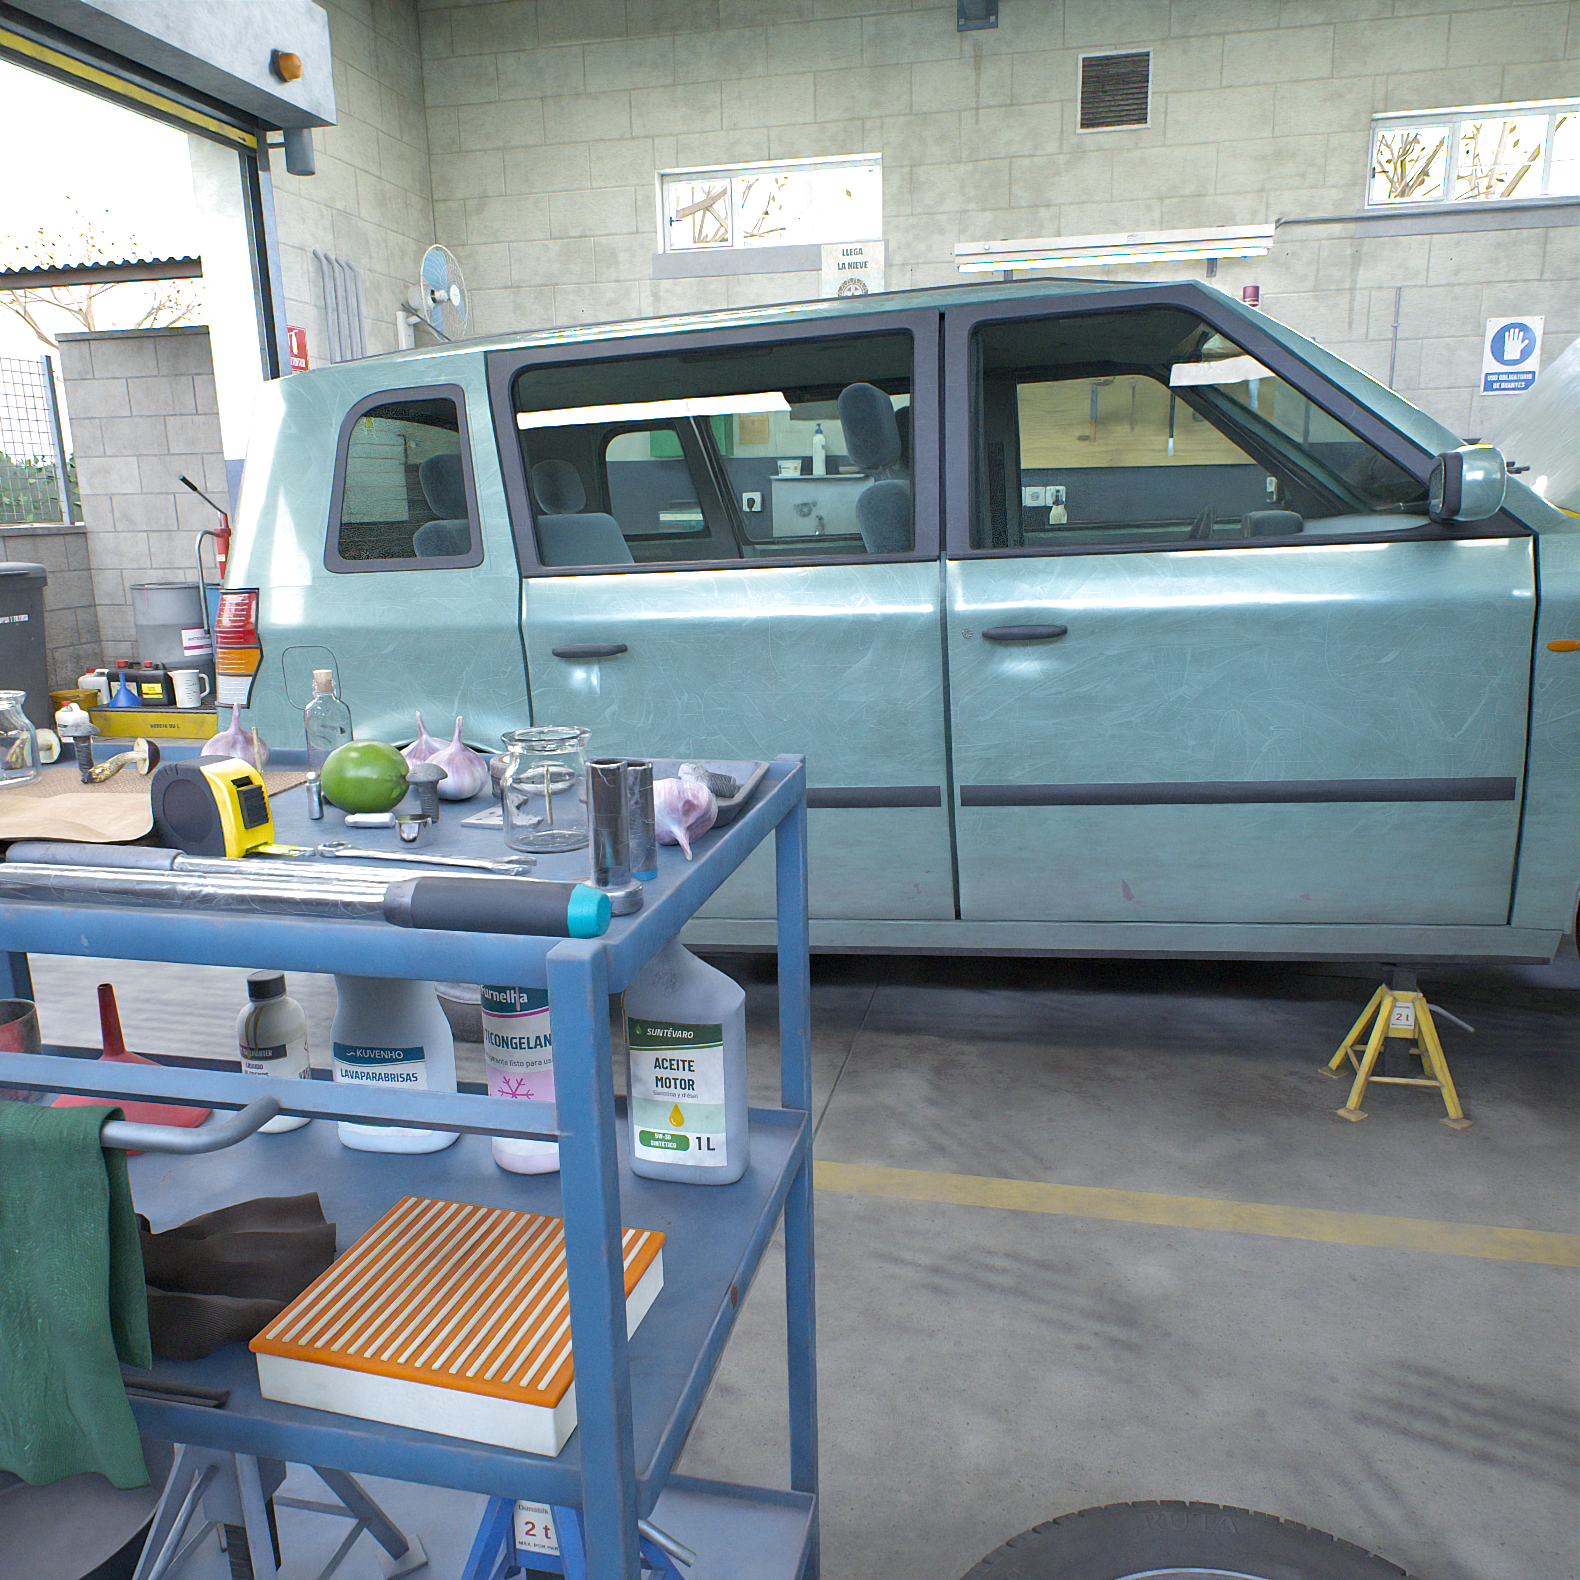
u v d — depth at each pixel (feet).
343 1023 3.668
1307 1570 3.722
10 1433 2.379
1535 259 16.411
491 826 3.152
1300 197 16.836
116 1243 2.310
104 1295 2.239
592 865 2.478
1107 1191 6.789
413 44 18.721
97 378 22.065
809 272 18.421
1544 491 8.057
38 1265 2.256
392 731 8.237
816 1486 4.197
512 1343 2.658
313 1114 2.288
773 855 7.933
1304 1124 7.465
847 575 7.429
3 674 19.098
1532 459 8.751
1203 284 7.131
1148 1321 5.725
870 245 18.141
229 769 2.914
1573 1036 8.577
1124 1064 8.289
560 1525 3.285
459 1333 2.701
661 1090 3.478
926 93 17.540
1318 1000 9.259
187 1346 2.831
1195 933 7.564
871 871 7.838
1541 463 8.507
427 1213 3.160
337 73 16.878
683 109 18.292
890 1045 8.643
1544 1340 5.548
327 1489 4.280
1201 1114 7.608
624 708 7.867
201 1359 2.854
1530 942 7.162
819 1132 7.481
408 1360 2.619
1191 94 16.840
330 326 16.664
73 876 2.521
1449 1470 4.828
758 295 18.654
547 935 2.296
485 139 19.006
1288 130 16.692
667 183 18.903
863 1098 7.892
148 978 10.139
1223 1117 7.566
